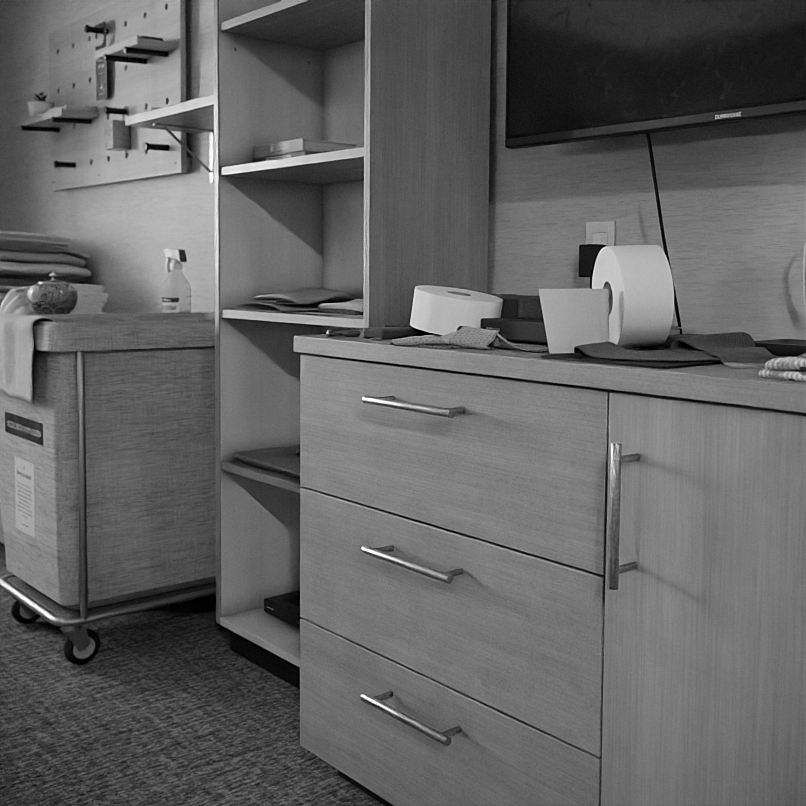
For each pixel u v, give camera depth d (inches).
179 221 123.63
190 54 120.01
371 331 64.58
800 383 40.46
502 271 81.99
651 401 45.95
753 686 42.52
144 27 125.28
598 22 66.12
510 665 53.45
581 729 49.85
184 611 104.72
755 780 42.61
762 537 41.94
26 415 92.23
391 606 60.98
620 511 47.52
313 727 67.88
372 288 74.37
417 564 56.46
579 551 49.53
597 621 48.83
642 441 46.41
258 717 79.97
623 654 47.70
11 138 167.03
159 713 80.44
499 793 54.44
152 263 129.58
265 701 82.98
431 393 57.48
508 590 53.36
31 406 91.31
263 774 70.88
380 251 74.67
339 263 96.26
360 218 93.52
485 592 54.70
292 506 97.53
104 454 89.20
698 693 44.60
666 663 45.85
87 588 89.14
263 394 94.66
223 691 84.84
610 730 48.46
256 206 93.02
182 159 119.48
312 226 97.23
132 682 86.43
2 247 131.95
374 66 73.35
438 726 58.08
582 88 67.34
